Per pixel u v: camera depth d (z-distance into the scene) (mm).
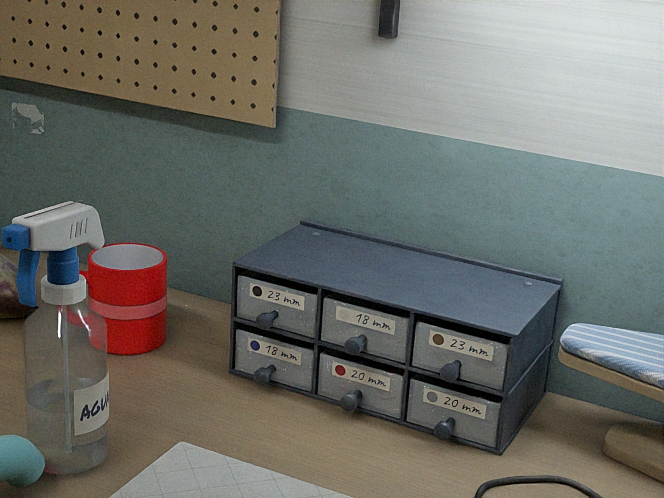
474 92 1045
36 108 1304
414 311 973
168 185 1247
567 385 1090
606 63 980
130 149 1257
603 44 976
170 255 1276
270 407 1032
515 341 939
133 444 956
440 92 1061
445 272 1059
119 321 1099
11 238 803
